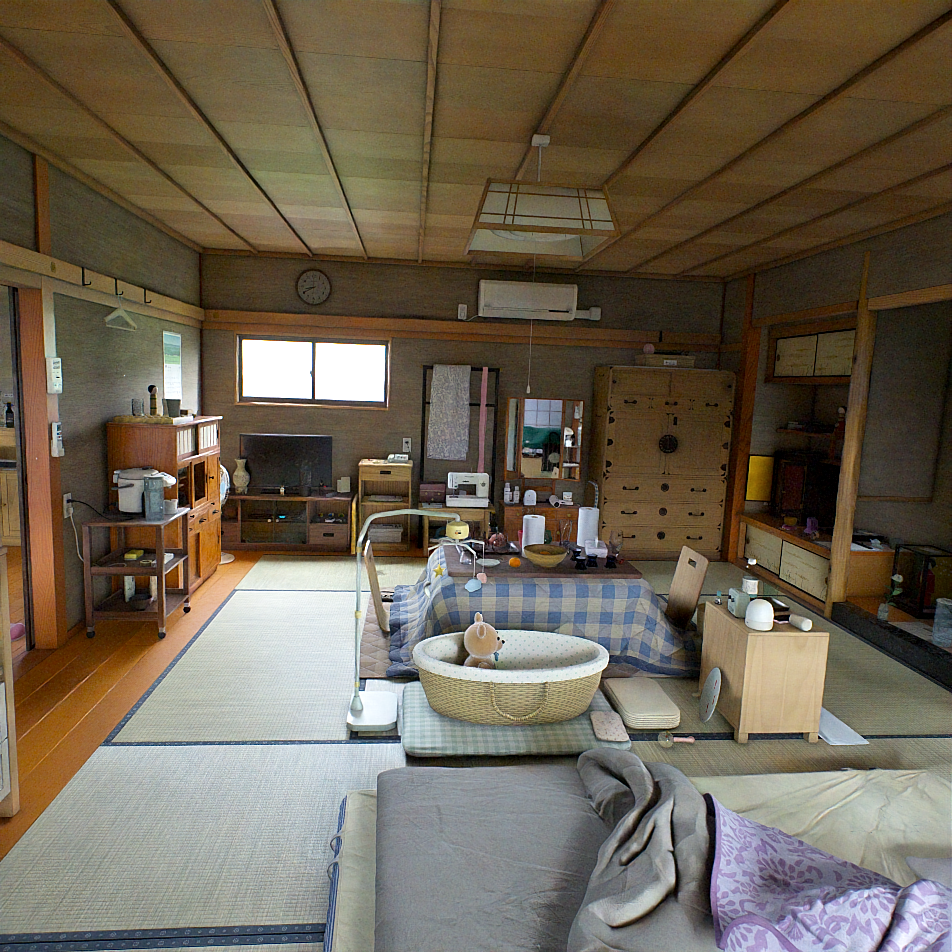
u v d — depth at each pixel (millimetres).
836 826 2134
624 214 3965
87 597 3565
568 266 5749
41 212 3191
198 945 1701
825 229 4131
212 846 2059
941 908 1375
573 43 2015
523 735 2692
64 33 2075
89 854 2004
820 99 2326
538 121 2620
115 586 4026
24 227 3082
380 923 1586
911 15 1797
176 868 1962
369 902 1748
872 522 4926
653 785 1928
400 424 5926
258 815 2212
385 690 3137
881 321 4178
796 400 5661
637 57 2084
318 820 2199
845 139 2679
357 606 2839
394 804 2020
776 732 2795
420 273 5770
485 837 1883
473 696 2706
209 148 3089
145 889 1878
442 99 2450
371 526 5818
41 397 3276
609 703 3096
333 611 4168
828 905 1422
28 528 3366
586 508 4309
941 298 3549
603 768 2190
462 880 1717
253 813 2221
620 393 5582
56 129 2919
